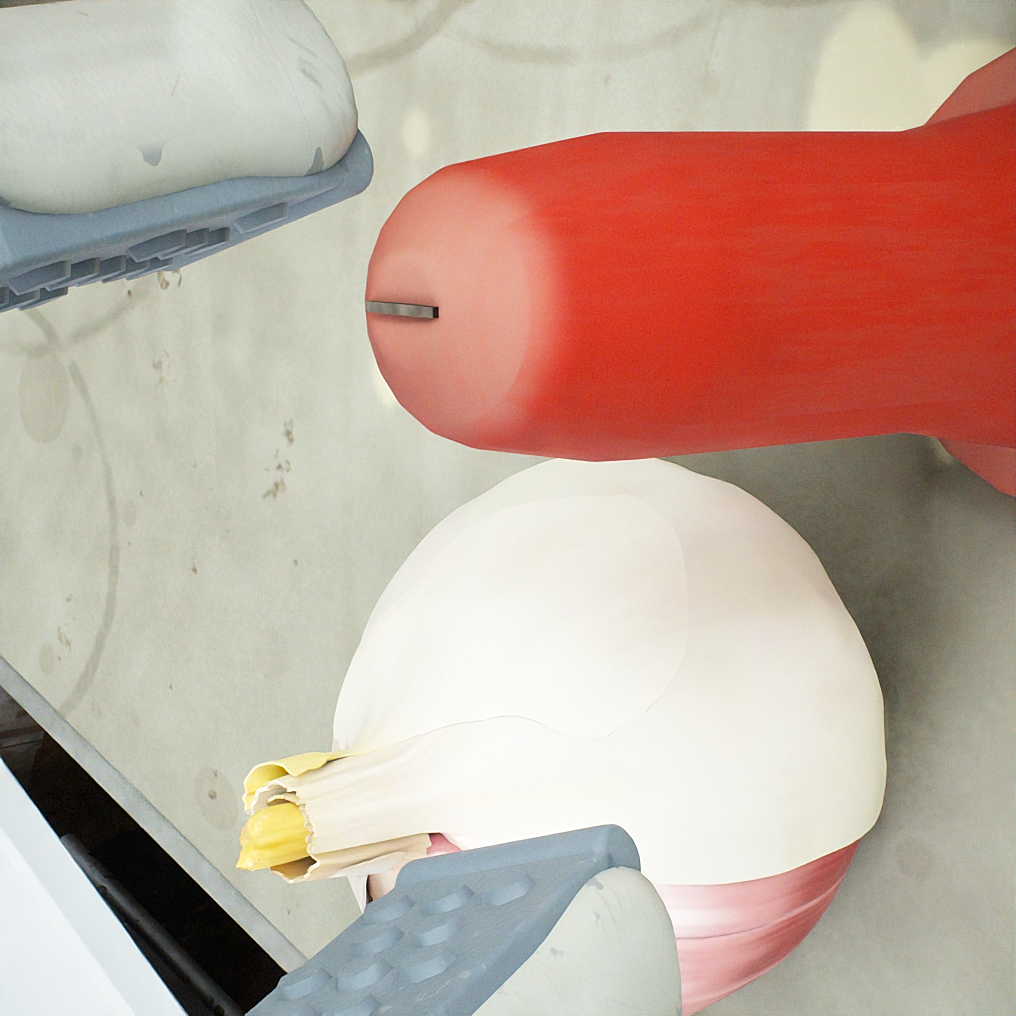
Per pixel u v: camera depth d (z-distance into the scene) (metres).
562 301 0.143
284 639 0.303
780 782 0.203
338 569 0.293
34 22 0.101
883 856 0.236
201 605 0.315
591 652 0.201
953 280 0.169
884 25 0.225
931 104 0.221
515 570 0.209
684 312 0.149
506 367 0.144
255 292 0.300
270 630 0.305
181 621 0.319
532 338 0.143
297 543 0.299
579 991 0.114
